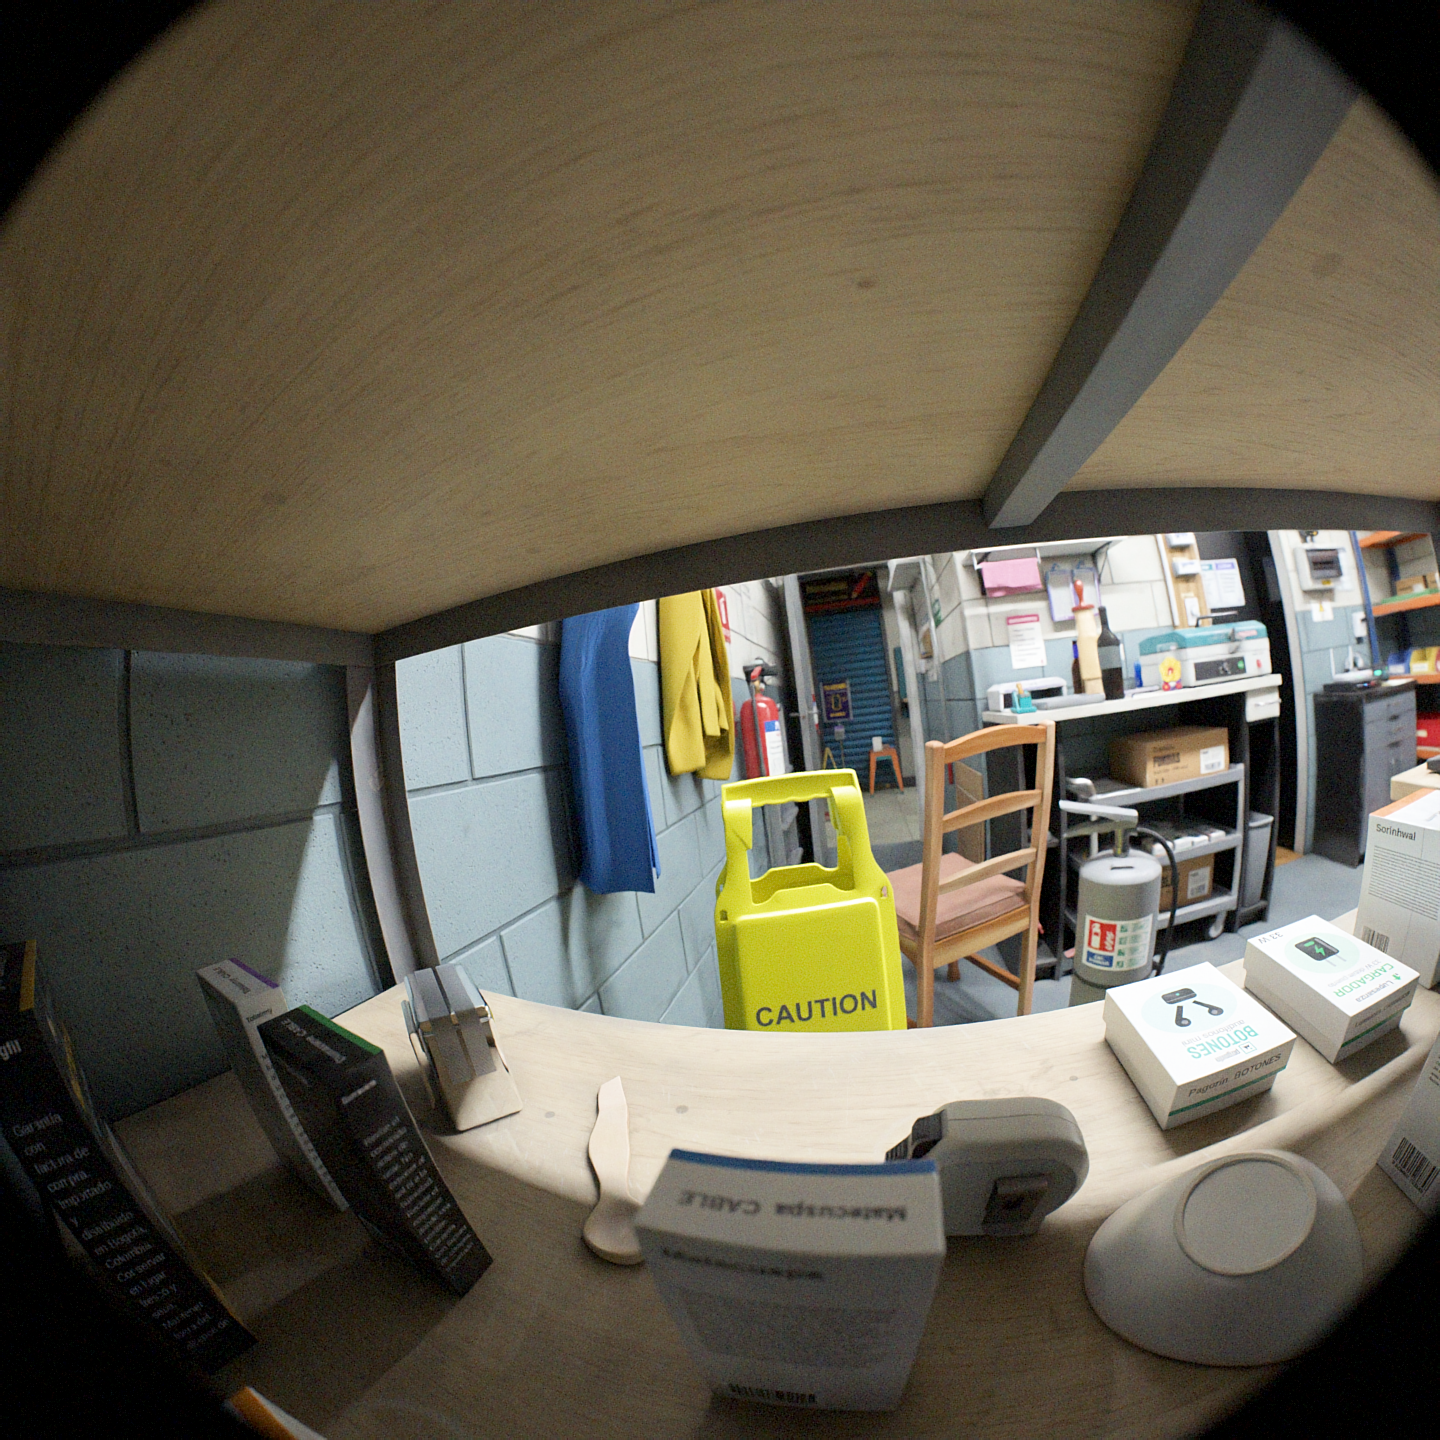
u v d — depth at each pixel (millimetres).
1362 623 1152
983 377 151
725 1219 63
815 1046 278
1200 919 1274
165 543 140
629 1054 284
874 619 5531
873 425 190
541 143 55
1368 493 168
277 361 86
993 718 1611
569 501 233
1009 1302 73
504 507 224
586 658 717
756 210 82
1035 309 110
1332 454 141
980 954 1608
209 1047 178
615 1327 84
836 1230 57
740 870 621
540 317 109
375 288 79
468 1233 106
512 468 190
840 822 635
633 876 691
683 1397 54
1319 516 193
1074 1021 232
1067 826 1671
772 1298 53
